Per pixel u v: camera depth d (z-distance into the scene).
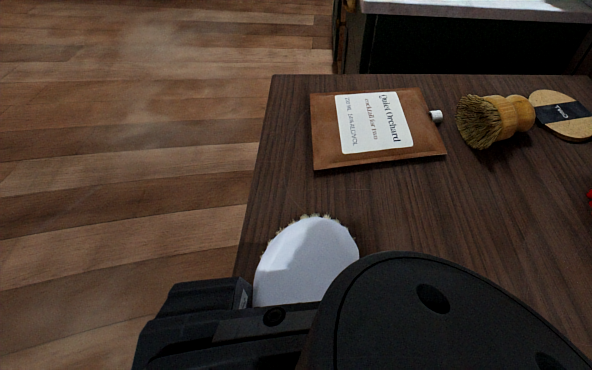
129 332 0.883
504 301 0.076
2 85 1.406
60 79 1.460
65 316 0.899
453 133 0.419
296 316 0.135
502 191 0.364
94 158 1.206
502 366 0.059
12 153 1.196
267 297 0.204
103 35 1.711
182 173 1.198
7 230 1.026
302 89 0.439
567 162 0.412
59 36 1.663
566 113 0.473
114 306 0.916
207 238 1.050
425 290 0.071
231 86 1.559
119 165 1.195
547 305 0.288
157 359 0.119
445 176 0.367
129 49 1.657
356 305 0.058
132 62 1.591
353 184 0.342
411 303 0.064
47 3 1.850
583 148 0.436
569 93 0.525
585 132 0.449
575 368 0.066
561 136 0.441
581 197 0.376
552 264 0.314
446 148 0.398
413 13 0.621
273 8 2.160
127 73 1.533
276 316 0.134
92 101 1.391
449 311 0.066
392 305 0.061
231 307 0.150
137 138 1.284
